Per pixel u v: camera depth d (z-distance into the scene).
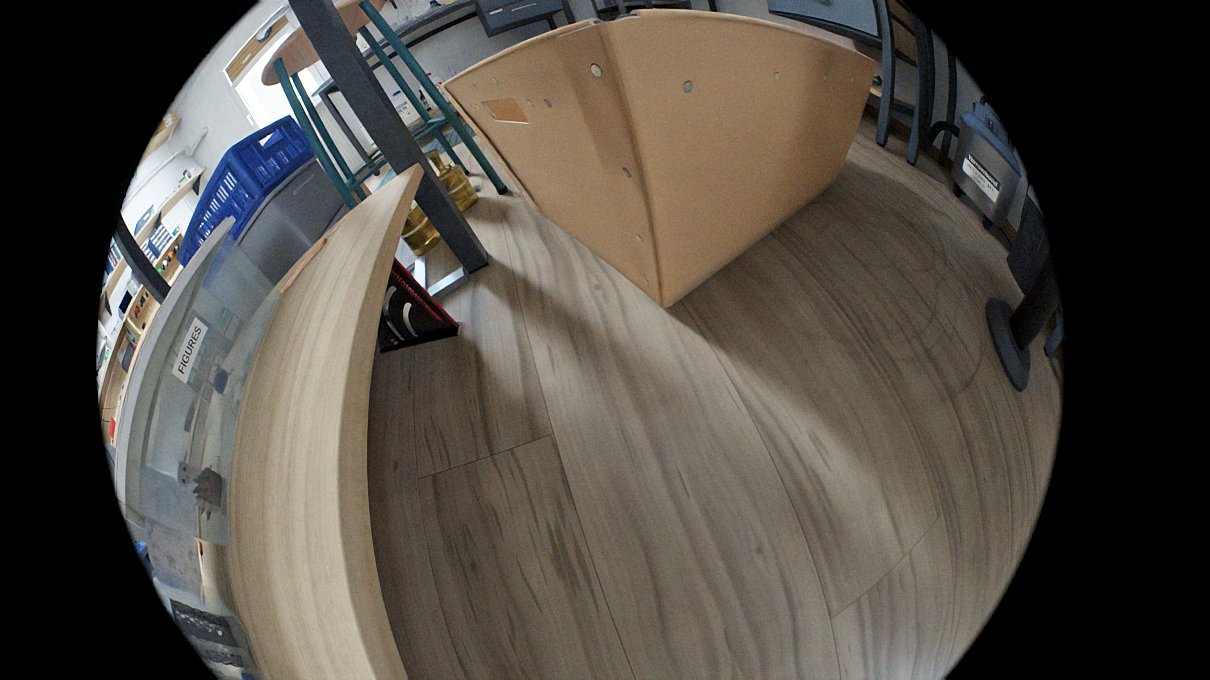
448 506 0.301
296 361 0.149
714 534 0.224
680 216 0.218
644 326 0.348
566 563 0.245
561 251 0.453
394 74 0.411
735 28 0.083
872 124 0.519
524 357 0.372
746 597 0.184
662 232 0.222
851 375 0.245
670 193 0.189
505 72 0.164
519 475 0.301
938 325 0.214
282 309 0.228
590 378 0.334
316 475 0.095
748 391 0.278
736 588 0.192
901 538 0.142
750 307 0.321
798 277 0.321
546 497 0.282
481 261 0.477
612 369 0.332
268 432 0.126
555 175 0.293
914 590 0.097
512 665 0.194
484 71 0.184
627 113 0.122
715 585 0.200
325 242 0.269
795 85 0.139
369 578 0.079
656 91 0.113
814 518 0.198
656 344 0.332
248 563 0.079
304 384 0.131
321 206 0.487
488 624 0.223
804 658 0.123
